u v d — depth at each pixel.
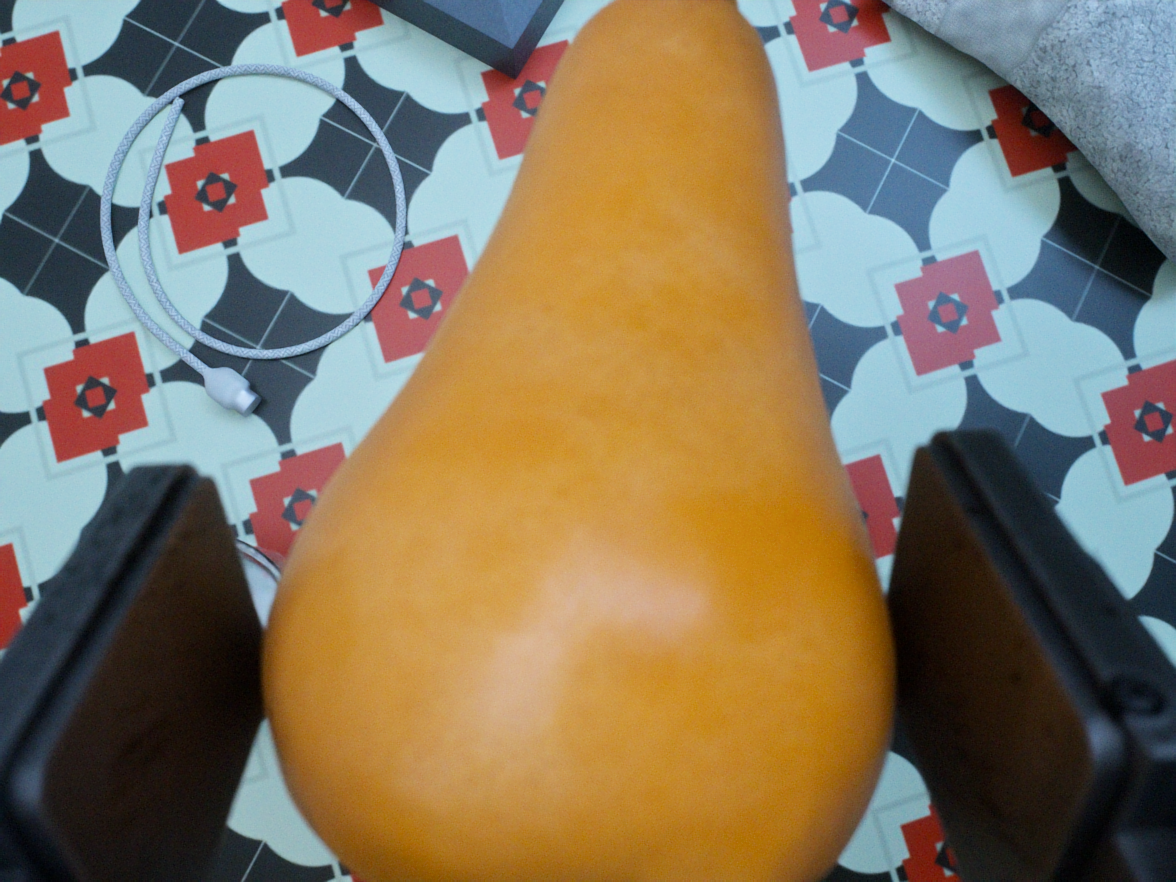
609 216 0.097
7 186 0.380
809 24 0.395
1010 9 0.353
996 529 0.075
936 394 0.379
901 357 0.381
